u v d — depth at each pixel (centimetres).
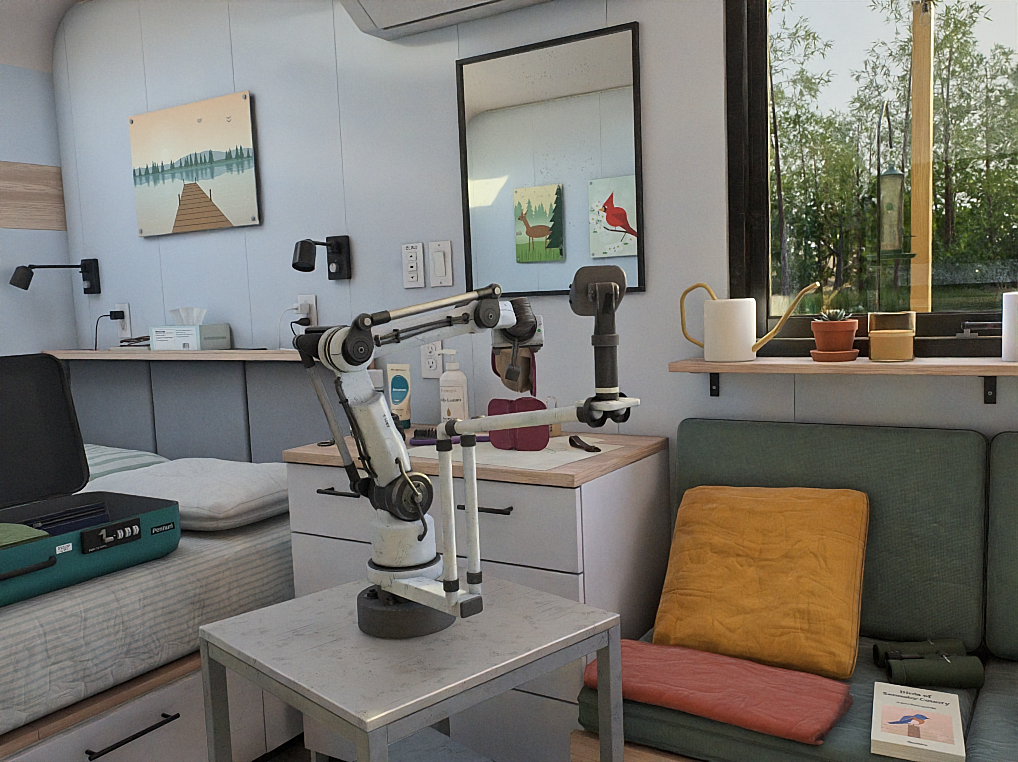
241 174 264.7
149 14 281.7
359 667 127.7
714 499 177.8
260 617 149.9
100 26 295.1
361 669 127.0
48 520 198.9
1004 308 158.4
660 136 196.6
